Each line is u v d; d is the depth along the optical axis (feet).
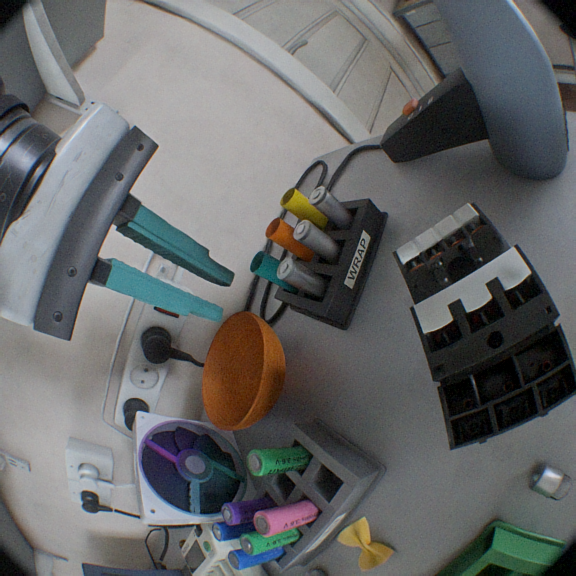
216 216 1.036
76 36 0.255
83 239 0.252
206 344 1.110
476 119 0.330
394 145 0.617
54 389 0.675
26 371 0.582
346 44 1.690
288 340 0.802
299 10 1.258
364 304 0.621
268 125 1.083
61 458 0.655
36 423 0.589
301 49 1.427
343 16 1.594
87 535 0.624
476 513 0.187
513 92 0.170
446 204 0.511
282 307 0.878
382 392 0.481
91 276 0.291
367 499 0.370
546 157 0.224
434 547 0.194
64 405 0.704
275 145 1.131
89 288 0.763
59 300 0.227
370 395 0.500
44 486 0.527
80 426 0.750
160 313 0.845
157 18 0.540
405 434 0.394
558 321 0.224
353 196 0.824
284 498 0.433
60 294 0.228
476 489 0.221
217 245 1.065
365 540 0.294
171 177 0.884
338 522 0.353
